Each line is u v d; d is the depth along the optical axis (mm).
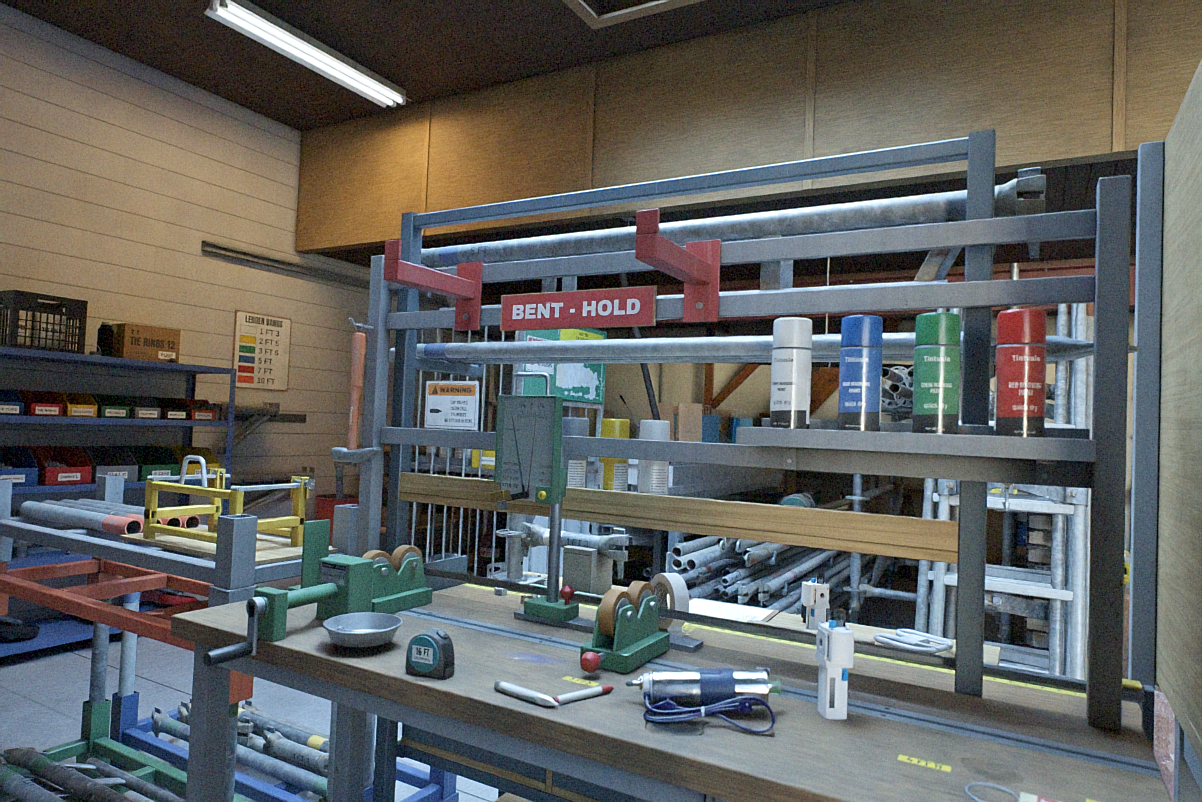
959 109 3278
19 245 3947
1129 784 904
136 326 4150
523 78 4464
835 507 5144
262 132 5174
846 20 3539
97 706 2568
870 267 5283
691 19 3748
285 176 5339
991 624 5235
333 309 5728
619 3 3695
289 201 5372
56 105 4083
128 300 4428
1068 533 2750
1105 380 1099
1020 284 1179
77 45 4167
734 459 1397
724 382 8492
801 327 1274
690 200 3893
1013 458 1173
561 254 1764
